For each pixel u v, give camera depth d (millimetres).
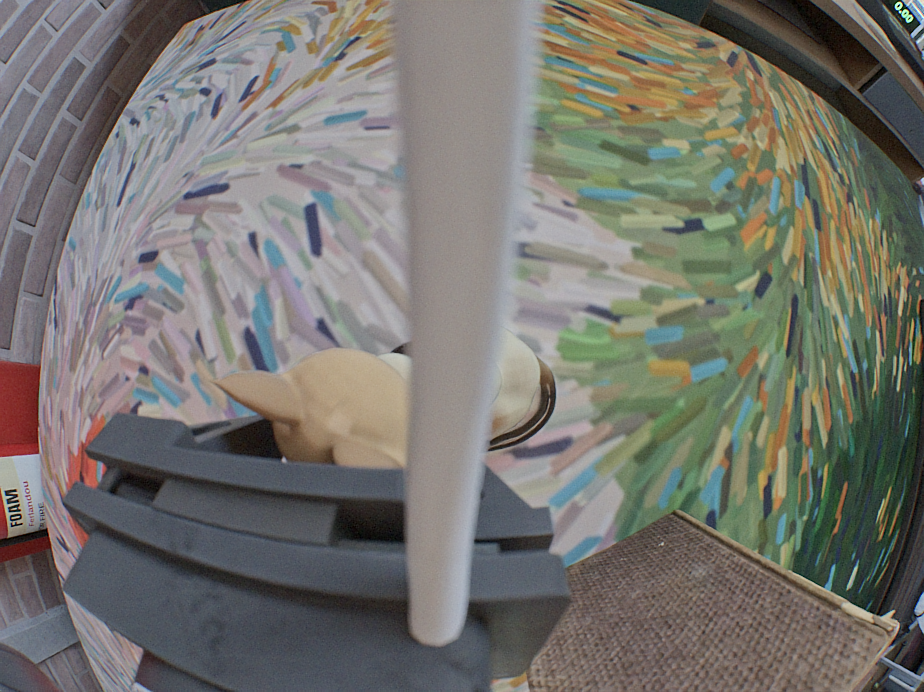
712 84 248
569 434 218
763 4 354
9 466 196
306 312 232
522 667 64
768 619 78
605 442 217
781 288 224
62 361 238
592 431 218
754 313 222
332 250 236
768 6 352
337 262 235
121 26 279
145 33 352
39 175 264
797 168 236
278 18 276
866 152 240
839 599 59
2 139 146
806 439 209
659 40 255
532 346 225
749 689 54
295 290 234
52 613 231
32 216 277
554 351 224
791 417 212
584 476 215
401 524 57
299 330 231
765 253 227
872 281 220
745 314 222
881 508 190
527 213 235
